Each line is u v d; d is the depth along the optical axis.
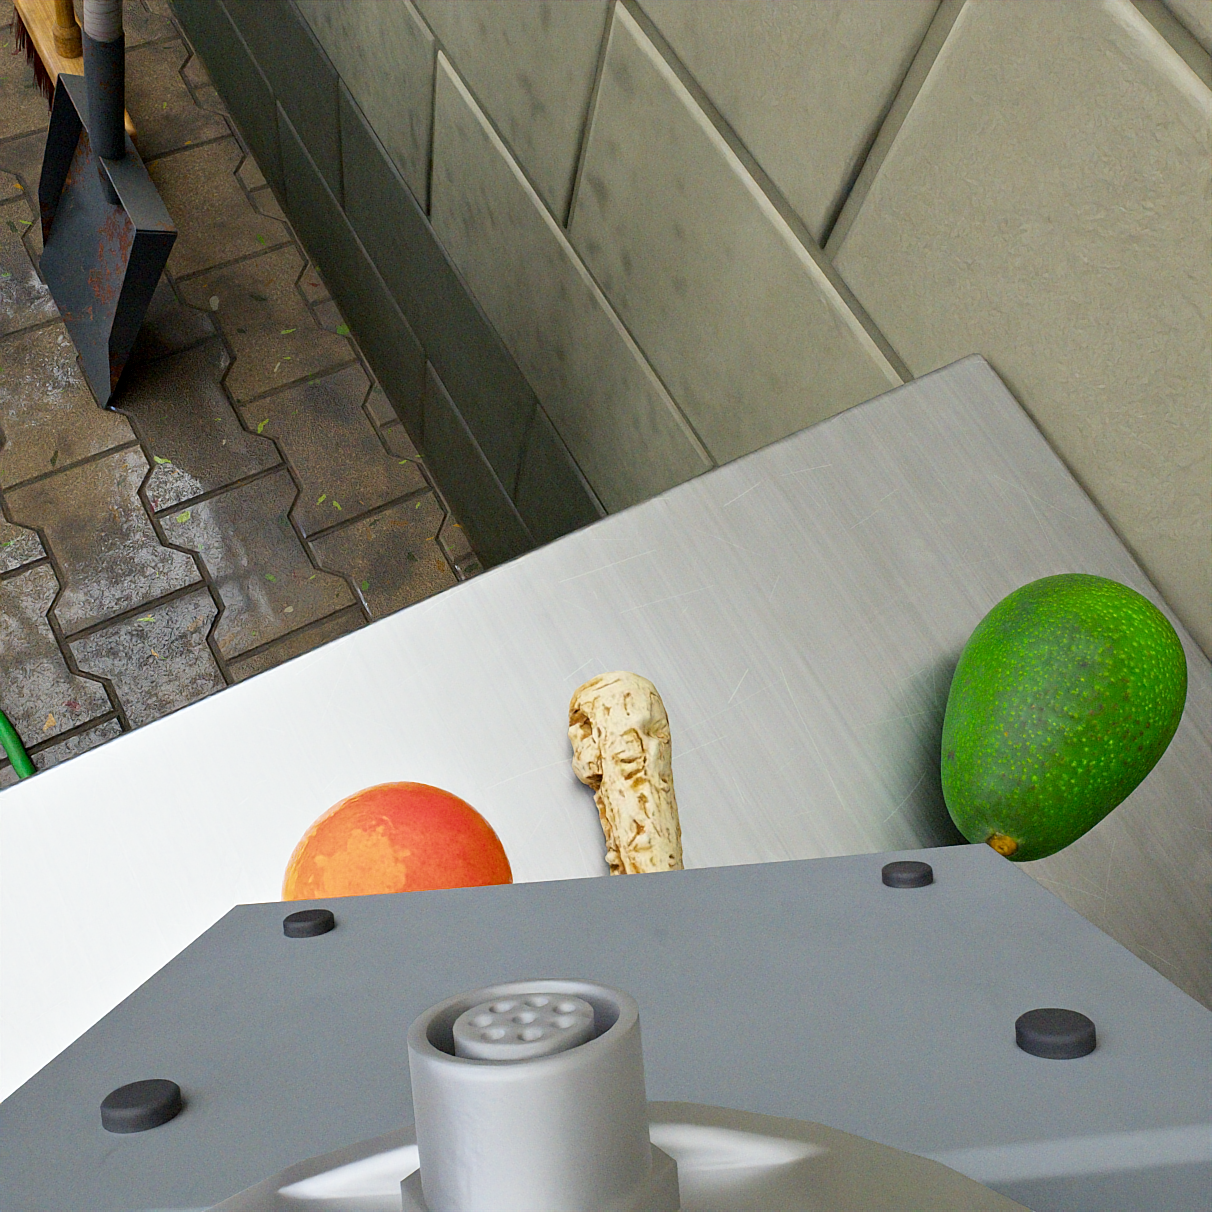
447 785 0.349
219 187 1.469
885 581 0.407
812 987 0.104
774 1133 0.052
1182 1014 0.090
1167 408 0.397
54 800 0.326
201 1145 0.082
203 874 0.326
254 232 1.451
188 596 1.243
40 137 1.451
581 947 0.121
